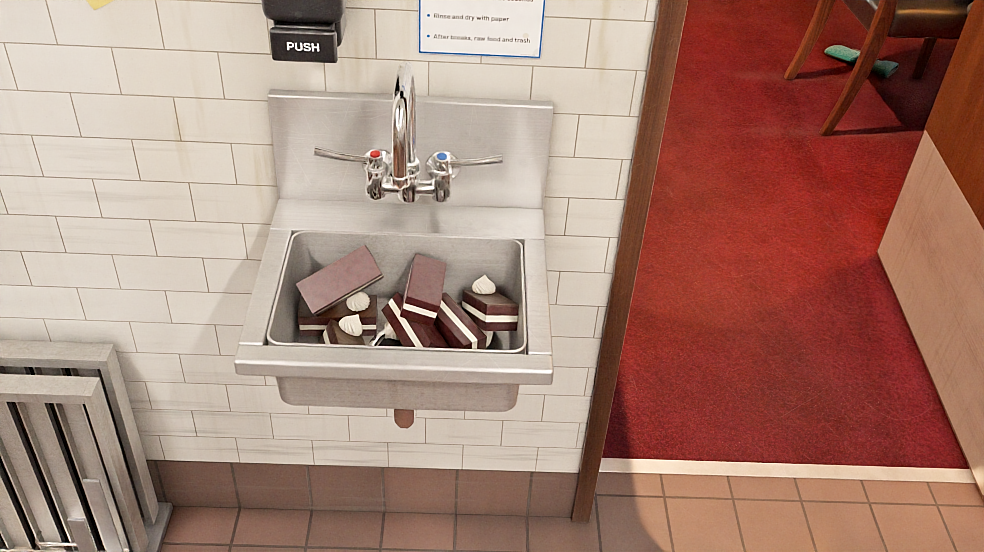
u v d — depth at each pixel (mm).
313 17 1298
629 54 1437
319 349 1319
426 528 2125
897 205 2805
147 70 1452
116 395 1815
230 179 1579
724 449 2338
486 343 1494
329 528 2112
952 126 2500
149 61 1443
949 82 2531
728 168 3279
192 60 1442
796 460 2323
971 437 2308
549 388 1897
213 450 2014
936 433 2412
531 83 1468
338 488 2096
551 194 1599
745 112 3571
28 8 1389
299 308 1509
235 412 1940
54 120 1507
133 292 1735
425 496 2115
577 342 1817
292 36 1308
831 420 2427
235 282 1720
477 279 1574
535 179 1555
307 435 1985
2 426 1773
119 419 1857
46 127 1515
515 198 1579
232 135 1525
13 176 1574
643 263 2867
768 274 2857
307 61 1333
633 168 1552
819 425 2413
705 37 4025
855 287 2831
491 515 2159
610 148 1542
